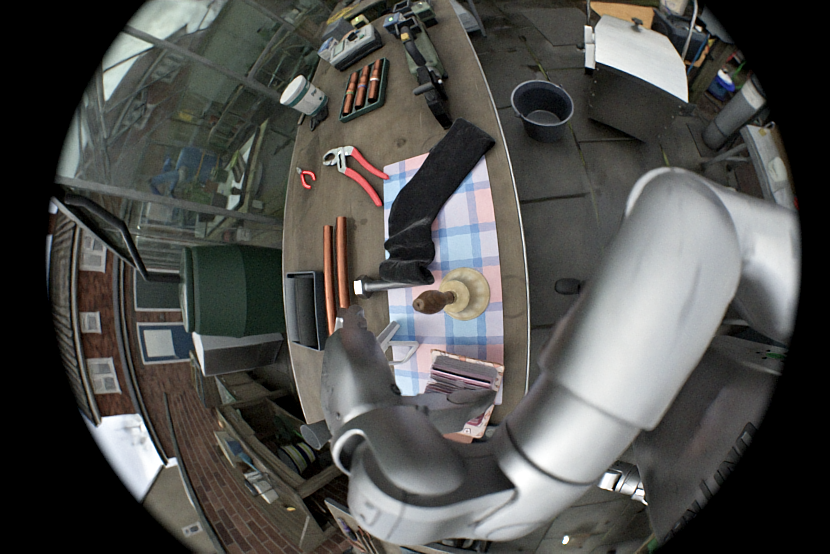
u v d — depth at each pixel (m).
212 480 0.566
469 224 0.371
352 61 0.549
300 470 0.985
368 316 0.442
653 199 0.054
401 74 0.467
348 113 0.515
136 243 2.225
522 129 1.094
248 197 0.766
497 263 0.347
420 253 0.397
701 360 0.083
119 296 1.592
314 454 1.202
